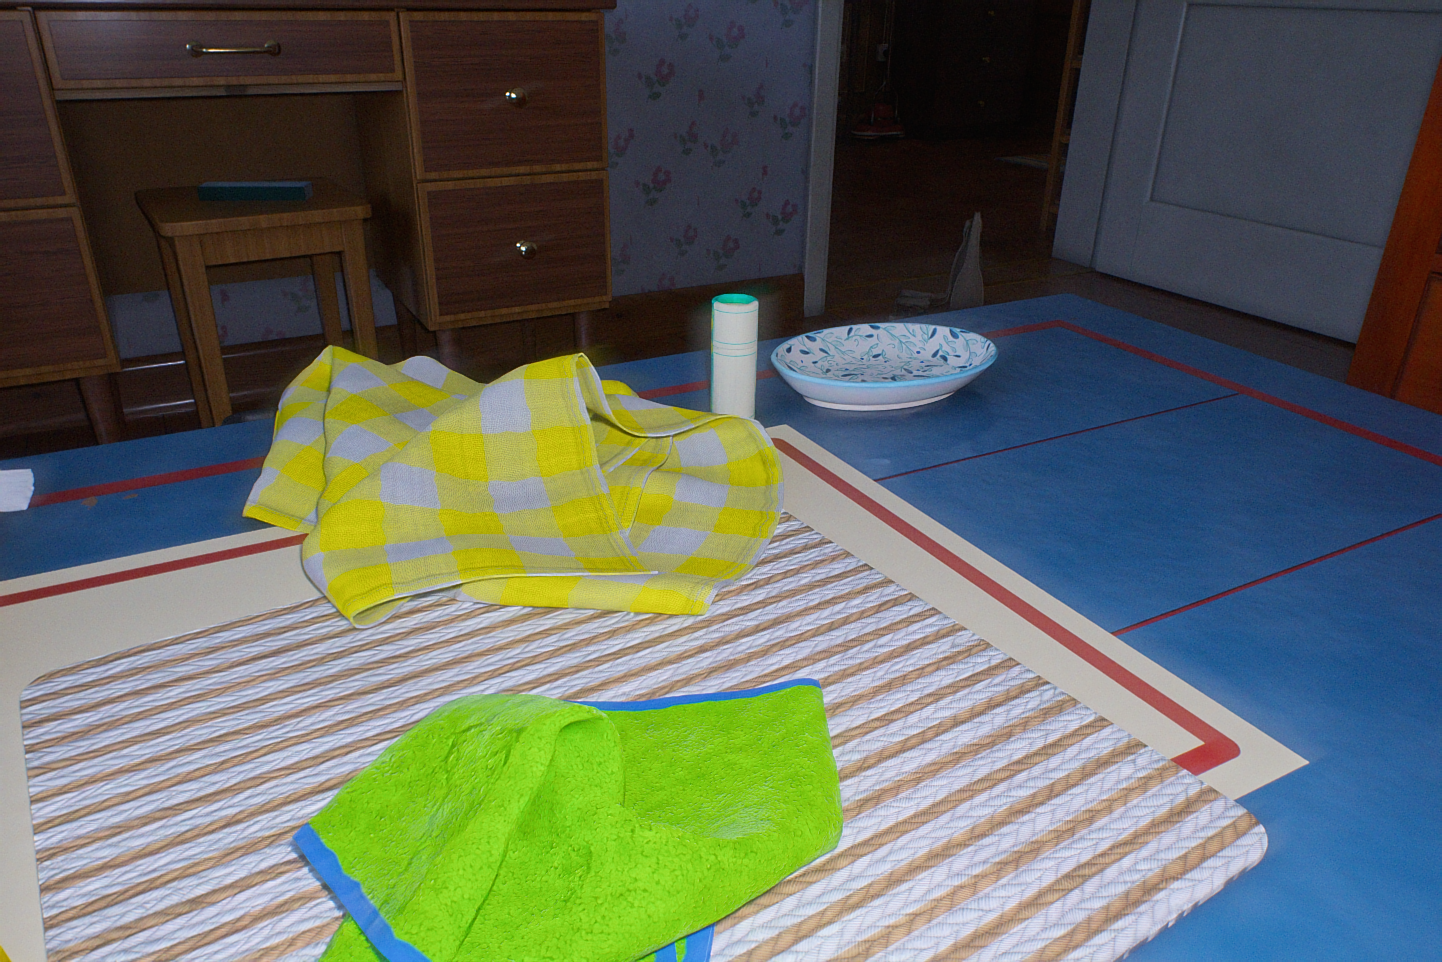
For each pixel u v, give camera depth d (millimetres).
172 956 245
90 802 290
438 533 411
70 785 296
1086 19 5659
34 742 312
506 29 1615
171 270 1723
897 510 465
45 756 307
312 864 257
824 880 270
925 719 329
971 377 574
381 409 498
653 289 2422
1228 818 292
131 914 256
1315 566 427
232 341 2025
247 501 445
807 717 304
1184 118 2764
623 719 324
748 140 2389
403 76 1591
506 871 252
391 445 469
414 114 1601
